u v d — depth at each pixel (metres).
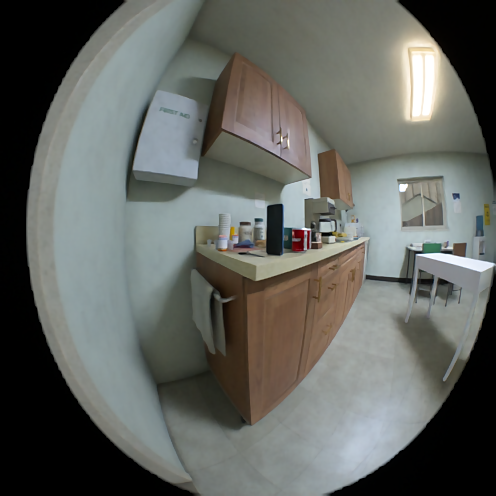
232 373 0.451
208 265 0.611
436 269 0.541
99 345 0.111
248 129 0.695
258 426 0.387
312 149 1.910
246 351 0.370
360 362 0.720
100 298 0.189
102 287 0.215
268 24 0.574
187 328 0.728
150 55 0.216
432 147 1.115
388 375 0.451
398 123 1.234
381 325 1.065
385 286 2.048
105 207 0.264
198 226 0.804
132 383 0.192
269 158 0.891
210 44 0.726
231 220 0.987
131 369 0.240
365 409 0.310
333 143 2.385
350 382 0.575
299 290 0.556
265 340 0.425
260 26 0.597
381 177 2.434
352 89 1.108
